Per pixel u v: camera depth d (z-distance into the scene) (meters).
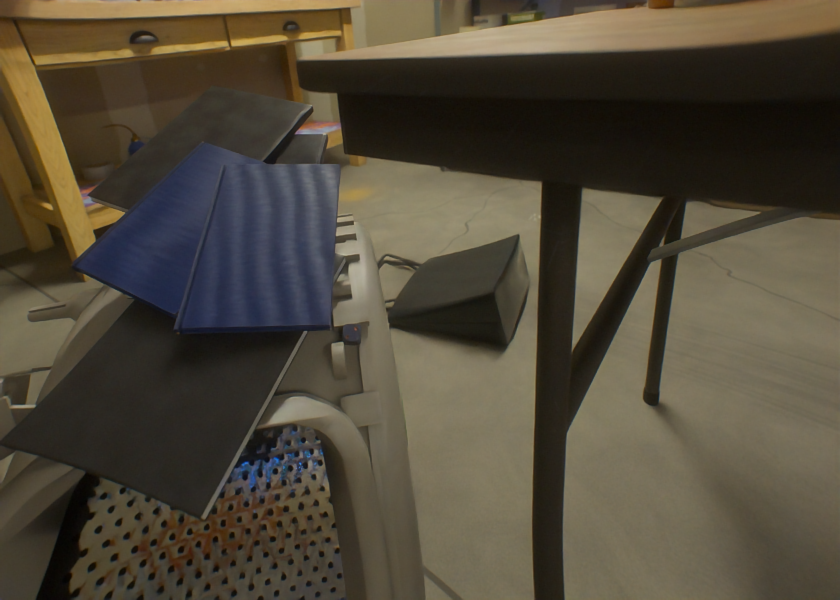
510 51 0.228
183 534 0.400
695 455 0.862
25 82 1.461
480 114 0.267
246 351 0.399
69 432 0.364
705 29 0.240
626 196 1.982
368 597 0.376
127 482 0.335
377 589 0.374
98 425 0.365
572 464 0.854
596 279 1.411
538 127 0.250
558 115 0.241
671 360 1.076
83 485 0.406
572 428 0.925
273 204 0.486
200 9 1.798
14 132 1.930
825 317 1.200
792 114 0.189
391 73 0.261
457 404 1.004
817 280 1.339
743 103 0.196
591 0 2.192
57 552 0.396
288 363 0.395
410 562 0.392
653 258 0.566
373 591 0.373
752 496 0.809
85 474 0.408
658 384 0.947
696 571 0.719
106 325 0.464
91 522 0.399
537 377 0.352
